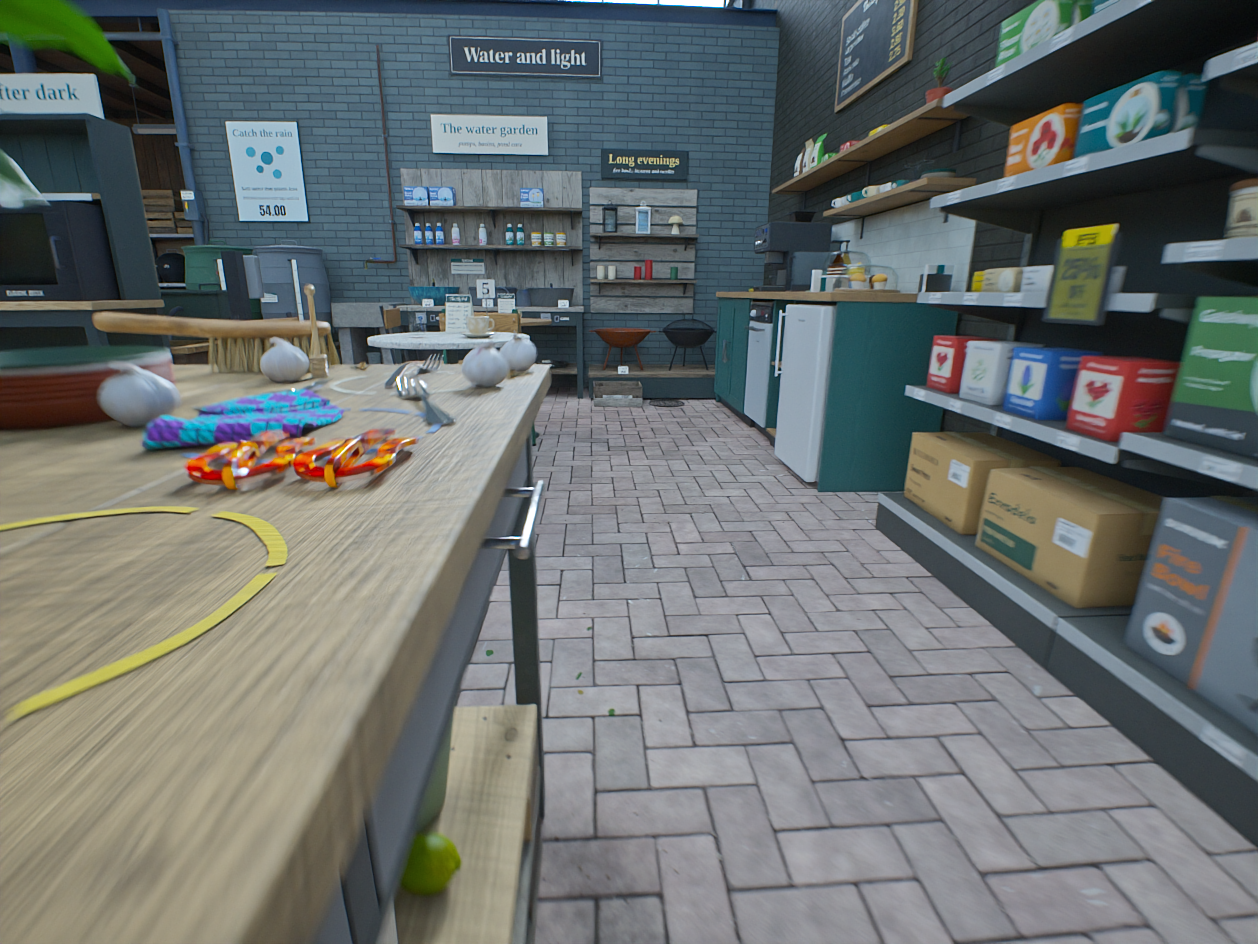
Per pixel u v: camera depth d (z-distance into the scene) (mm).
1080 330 1925
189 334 755
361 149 5146
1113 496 1534
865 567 2058
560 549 2172
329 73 4965
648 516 2503
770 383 3598
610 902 909
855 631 1662
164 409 463
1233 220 1121
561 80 5093
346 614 197
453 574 257
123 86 6690
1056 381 1605
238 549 245
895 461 2806
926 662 1519
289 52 4902
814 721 1306
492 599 1814
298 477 341
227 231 5261
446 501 305
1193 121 1309
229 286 3342
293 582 218
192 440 393
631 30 5018
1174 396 1257
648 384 5174
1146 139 1310
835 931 867
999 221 2088
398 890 627
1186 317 1258
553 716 1317
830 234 3850
